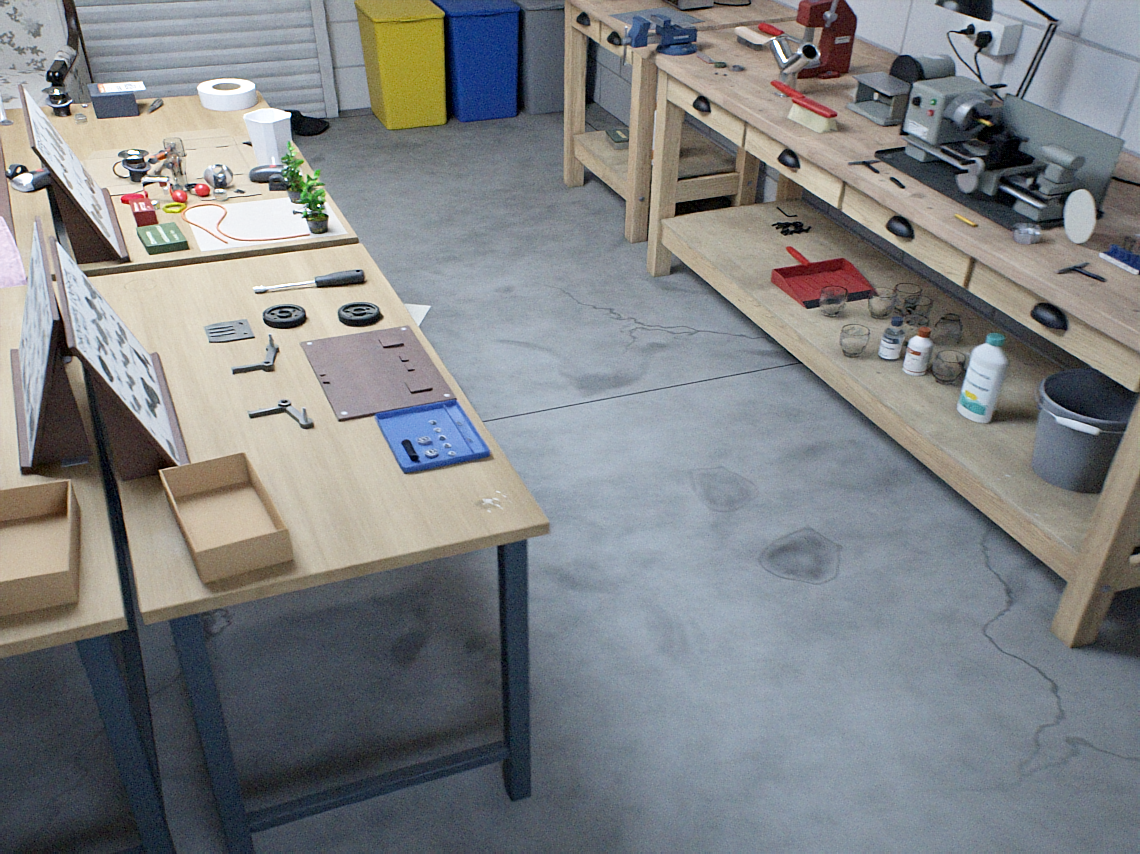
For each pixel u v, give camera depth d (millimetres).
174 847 2309
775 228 4154
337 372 2308
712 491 3257
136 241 2821
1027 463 2964
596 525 3126
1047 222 2697
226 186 3083
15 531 1900
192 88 5536
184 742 2517
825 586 2931
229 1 5386
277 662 2706
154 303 2560
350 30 5694
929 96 2896
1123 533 2552
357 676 2668
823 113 3180
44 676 2679
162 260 2738
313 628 2797
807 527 3126
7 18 4594
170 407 2179
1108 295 2403
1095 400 2927
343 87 5841
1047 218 2698
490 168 5285
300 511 1947
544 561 3001
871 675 2683
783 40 3414
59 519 1925
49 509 1933
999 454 2996
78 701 2616
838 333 3522
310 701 2607
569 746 2503
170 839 2114
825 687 2650
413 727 2545
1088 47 3107
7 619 1738
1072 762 2495
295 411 2182
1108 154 2666
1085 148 2720
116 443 1968
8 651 1708
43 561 1838
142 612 1749
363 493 1989
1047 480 2894
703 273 4038
